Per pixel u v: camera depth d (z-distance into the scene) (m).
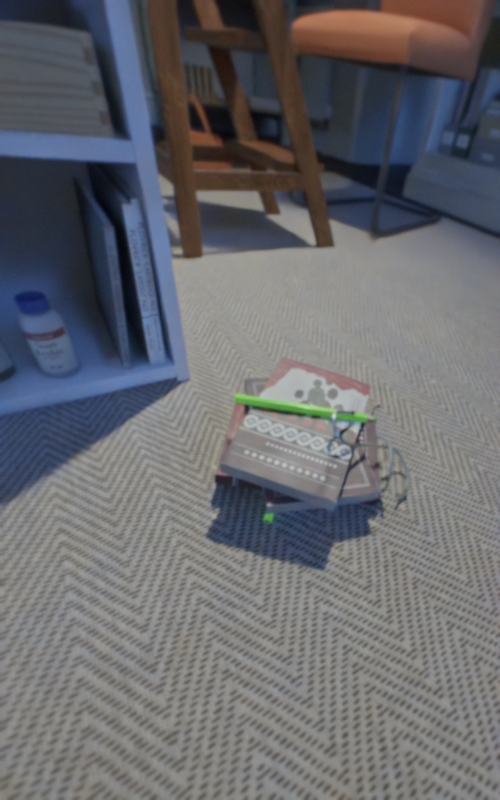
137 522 0.397
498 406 0.634
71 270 0.654
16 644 0.305
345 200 1.604
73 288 0.672
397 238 1.331
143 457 0.463
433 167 1.797
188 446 0.485
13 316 0.607
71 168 0.572
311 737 0.283
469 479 0.501
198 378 0.594
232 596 0.353
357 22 1.001
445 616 0.362
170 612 0.336
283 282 0.917
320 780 0.266
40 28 0.305
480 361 0.741
